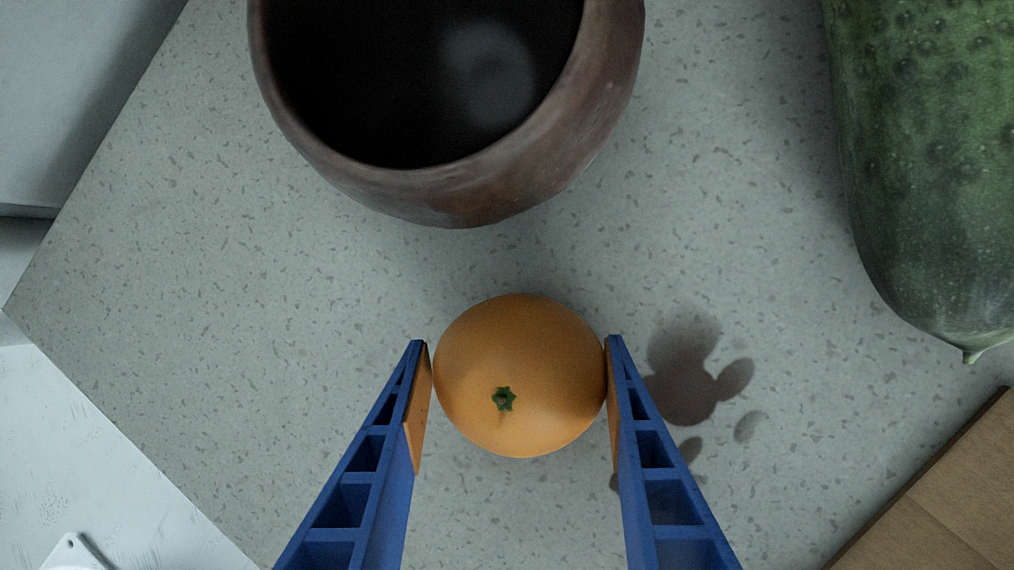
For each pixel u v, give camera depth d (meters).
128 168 0.251
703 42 0.201
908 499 0.190
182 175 0.245
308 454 0.239
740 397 0.204
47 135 0.266
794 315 0.199
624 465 0.154
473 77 0.201
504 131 0.199
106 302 0.256
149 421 0.254
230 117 0.240
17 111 0.248
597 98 0.133
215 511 0.250
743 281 0.202
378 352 0.231
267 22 0.143
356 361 0.233
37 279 0.263
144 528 0.434
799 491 0.201
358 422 0.234
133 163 0.250
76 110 0.269
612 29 0.129
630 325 0.210
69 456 0.445
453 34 0.198
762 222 0.200
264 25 0.142
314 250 0.234
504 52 0.198
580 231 0.213
